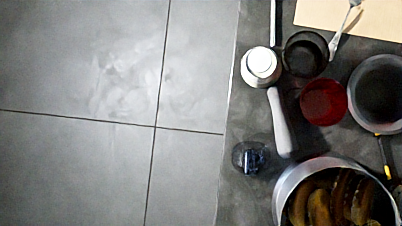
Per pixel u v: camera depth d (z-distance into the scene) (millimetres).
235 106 1220
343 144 1218
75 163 2094
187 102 2100
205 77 2102
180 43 2105
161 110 2099
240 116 1219
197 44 2105
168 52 2104
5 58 2103
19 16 2107
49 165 2094
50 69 2102
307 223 1019
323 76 1221
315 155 1206
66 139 2096
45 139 2096
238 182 1216
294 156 1188
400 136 1218
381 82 1214
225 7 2108
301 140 1217
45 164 2094
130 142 2096
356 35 1223
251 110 1219
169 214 2090
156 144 2096
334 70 1222
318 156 1200
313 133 1218
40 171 2093
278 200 1144
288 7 1225
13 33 2105
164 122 2098
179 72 2102
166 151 2096
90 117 2098
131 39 2105
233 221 1214
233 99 1220
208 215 2090
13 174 2093
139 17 2107
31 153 2095
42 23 2106
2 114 2098
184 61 2103
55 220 2089
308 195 1014
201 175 2094
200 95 2101
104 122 2098
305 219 1012
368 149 1218
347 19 1219
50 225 2089
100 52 2104
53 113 2098
